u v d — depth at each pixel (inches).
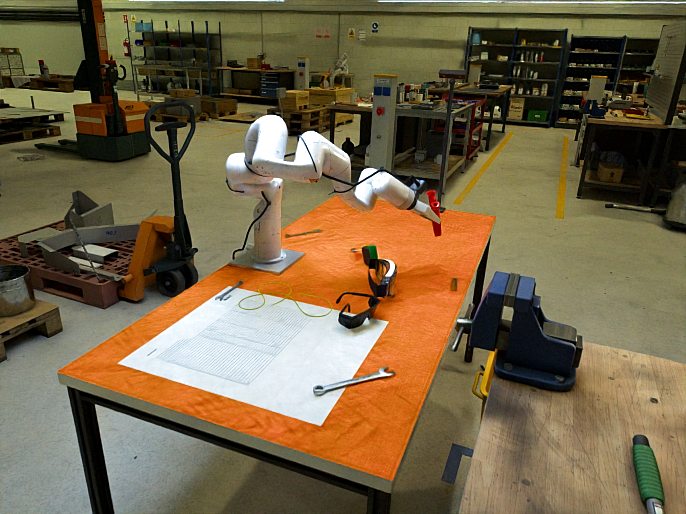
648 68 257.18
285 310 59.48
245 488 74.61
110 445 81.56
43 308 109.75
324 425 41.75
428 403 93.91
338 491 74.68
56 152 283.56
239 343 52.64
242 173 63.27
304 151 56.10
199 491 73.83
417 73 489.16
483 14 450.78
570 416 39.88
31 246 140.32
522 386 43.25
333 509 71.76
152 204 200.76
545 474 34.30
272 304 60.74
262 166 55.65
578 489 33.22
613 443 37.27
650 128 211.48
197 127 381.69
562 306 131.78
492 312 44.10
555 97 450.86
